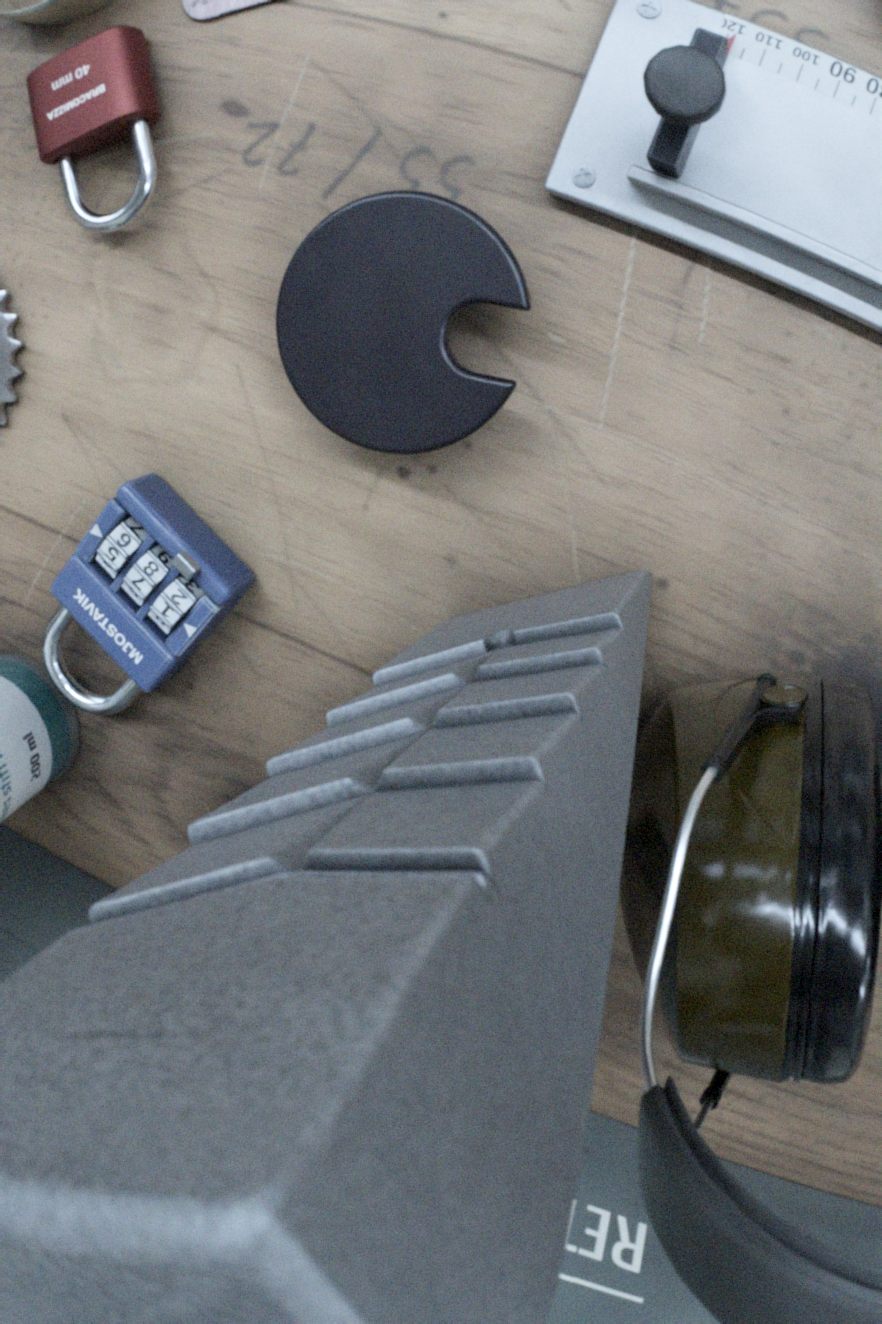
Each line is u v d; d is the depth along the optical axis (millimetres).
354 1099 70
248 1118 69
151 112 241
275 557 293
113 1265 62
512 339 253
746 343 239
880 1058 306
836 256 209
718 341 240
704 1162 133
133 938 109
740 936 180
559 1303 262
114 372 284
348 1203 65
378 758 158
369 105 238
